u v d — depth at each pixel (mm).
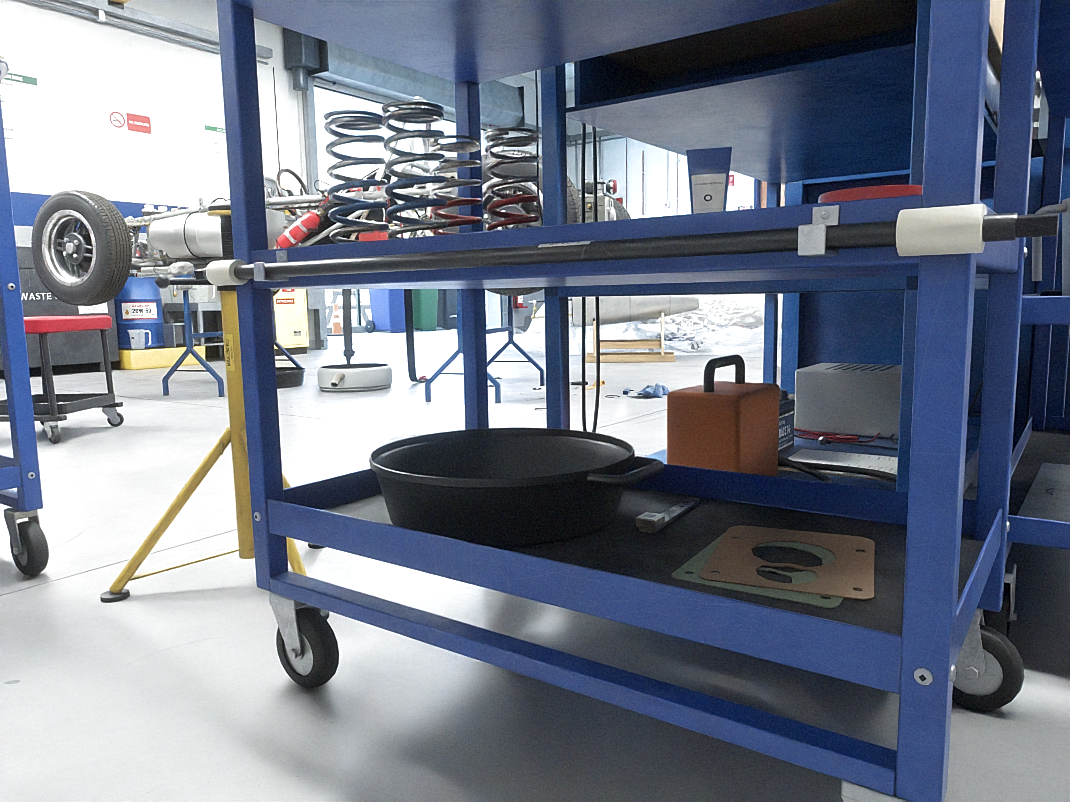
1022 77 798
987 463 857
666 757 814
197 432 2947
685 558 831
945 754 538
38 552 1369
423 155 893
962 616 605
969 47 474
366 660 1046
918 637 531
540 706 920
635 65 1345
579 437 1136
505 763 808
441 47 1048
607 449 1083
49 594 1309
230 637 1126
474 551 766
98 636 1138
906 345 978
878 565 799
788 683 964
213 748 845
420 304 12300
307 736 865
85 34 6073
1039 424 1717
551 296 1279
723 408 1251
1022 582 1282
